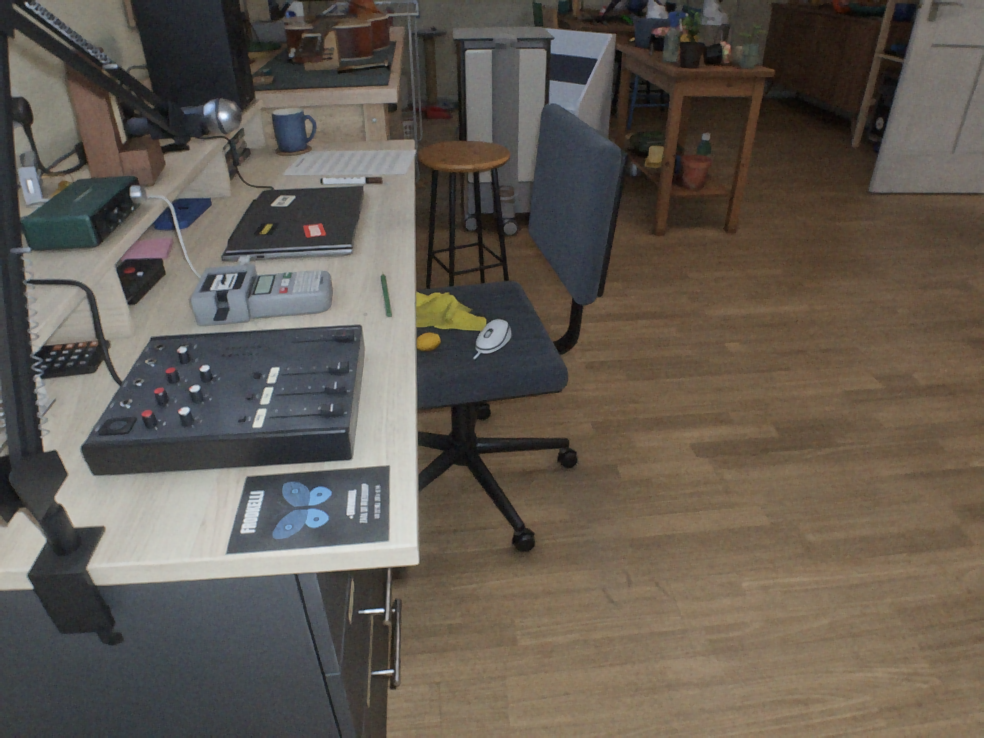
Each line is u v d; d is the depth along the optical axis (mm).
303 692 721
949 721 1166
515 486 1721
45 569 556
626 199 3607
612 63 3572
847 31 4577
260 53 2365
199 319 921
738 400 2031
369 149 1717
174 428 663
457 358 1374
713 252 2993
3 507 510
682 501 1668
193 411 687
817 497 1671
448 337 1446
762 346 2299
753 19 5663
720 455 1815
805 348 2286
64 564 561
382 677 1113
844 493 1681
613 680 1260
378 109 1805
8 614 611
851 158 4334
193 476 667
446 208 3501
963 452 1808
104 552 581
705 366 2194
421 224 3306
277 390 719
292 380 735
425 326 1484
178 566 577
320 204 1297
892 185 3685
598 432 1906
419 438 1714
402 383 806
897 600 1398
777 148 4525
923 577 1448
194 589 613
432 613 1394
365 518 617
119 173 1056
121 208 916
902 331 2383
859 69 4486
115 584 600
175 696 706
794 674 1260
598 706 1216
